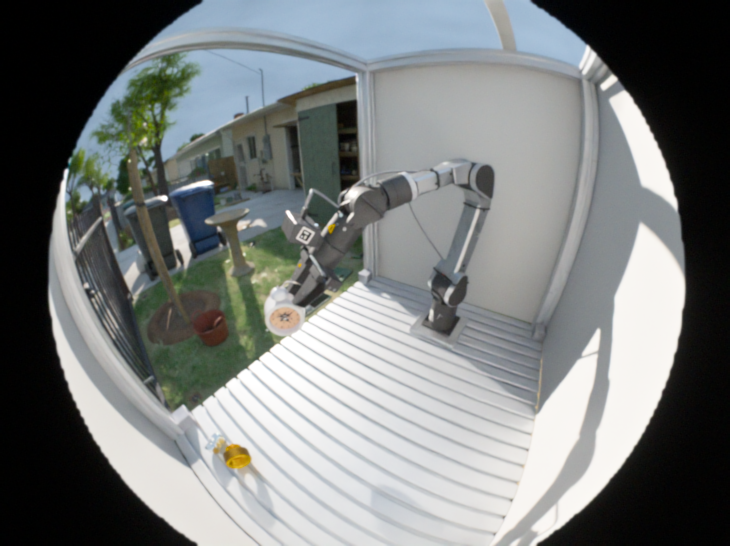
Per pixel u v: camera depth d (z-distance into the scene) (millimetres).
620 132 189
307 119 2936
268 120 6352
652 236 135
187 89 5386
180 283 2304
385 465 346
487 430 383
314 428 414
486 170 411
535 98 380
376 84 584
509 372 508
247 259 2782
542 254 546
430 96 525
